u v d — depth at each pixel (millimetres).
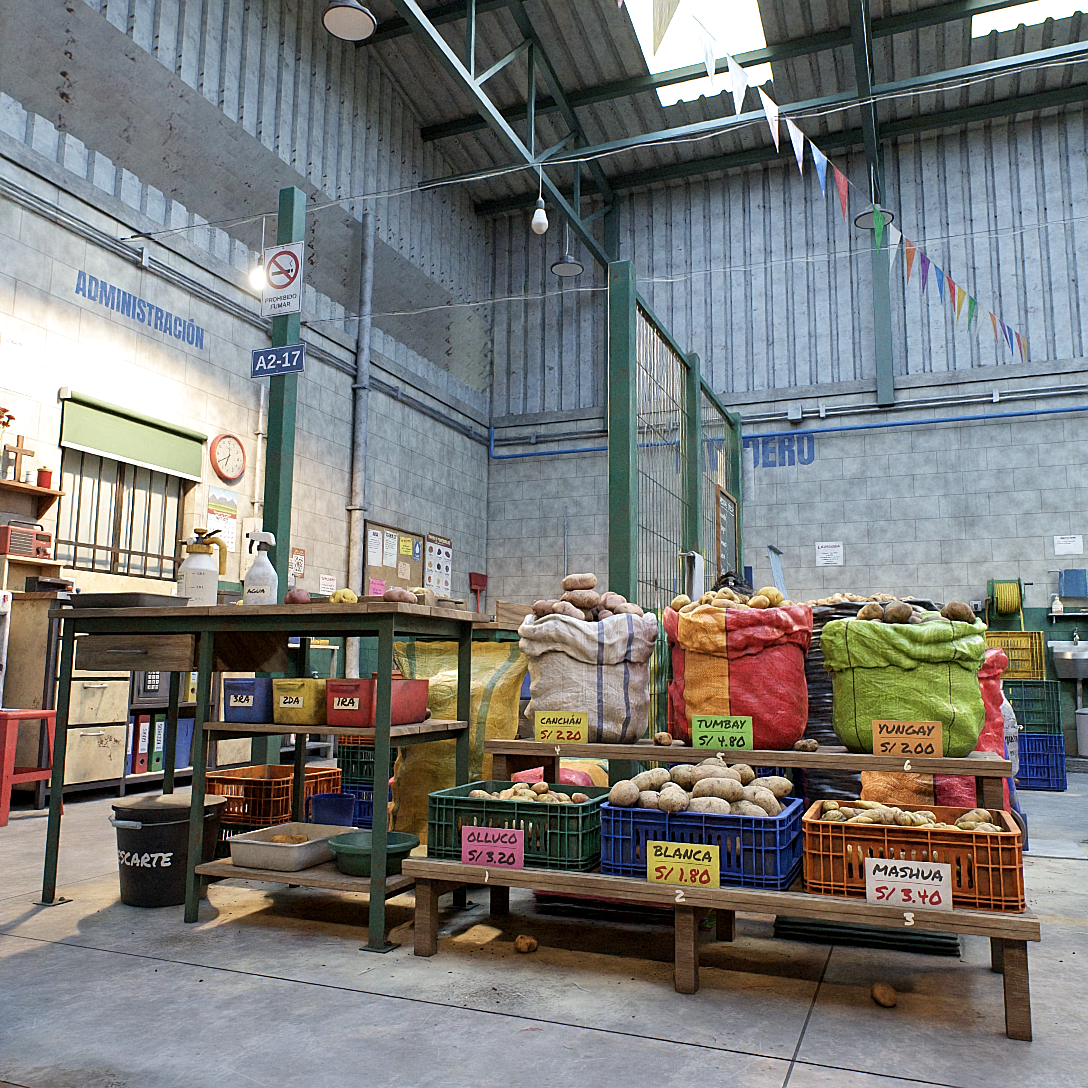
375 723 2282
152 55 5887
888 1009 1802
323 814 2626
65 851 3259
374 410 7897
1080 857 3283
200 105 6209
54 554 4986
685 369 4141
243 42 6707
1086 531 7760
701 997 1859
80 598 2644
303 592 2554
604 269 9526
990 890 1728
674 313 9482
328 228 7450
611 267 3262
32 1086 1438
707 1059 1562
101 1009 1763
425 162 9161
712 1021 1732
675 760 2337
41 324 4905
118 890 2700
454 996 1851
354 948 2162
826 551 8519
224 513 6131
